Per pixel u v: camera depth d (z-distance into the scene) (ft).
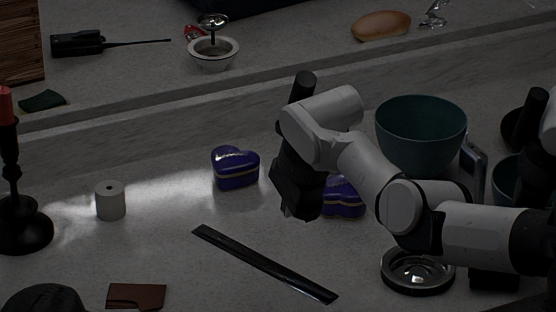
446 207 6.286
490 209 6.121
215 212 8.597
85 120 9.188
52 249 8.269
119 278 8.030
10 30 9.680
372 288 7.946
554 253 5.779
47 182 8.872
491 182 8.192
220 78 9.490
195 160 9.102
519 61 10.059
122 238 8.365
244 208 8.633
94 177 8.933
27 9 9.664
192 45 10.053
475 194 8.522
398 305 7.813
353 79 9.596
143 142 9.087
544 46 10.129
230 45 10.096
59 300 7.275
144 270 8.095
